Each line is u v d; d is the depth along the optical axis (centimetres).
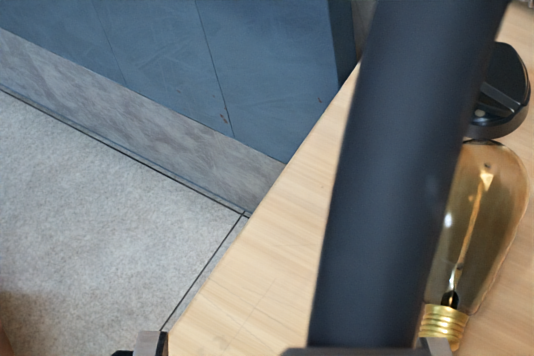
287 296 66.3
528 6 76.0
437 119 5.9
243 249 68.5
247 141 132.0
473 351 62.6
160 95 136.2
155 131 147.3
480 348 62.6
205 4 109.7
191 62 123.0
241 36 110.9
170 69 127.9
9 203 159.9
